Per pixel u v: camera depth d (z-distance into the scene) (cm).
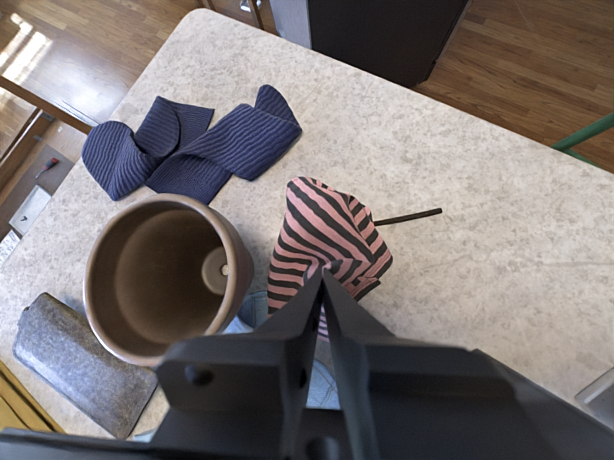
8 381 24.5
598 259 19.5
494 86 116.4
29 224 136.8
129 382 21.3
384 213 22.6
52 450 5.1
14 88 85.5
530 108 112.0
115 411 21.5
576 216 20.3
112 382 21.5
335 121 25.1
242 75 27.8
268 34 28.4
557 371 18.5
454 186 22.2
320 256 19.6
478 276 20.5
